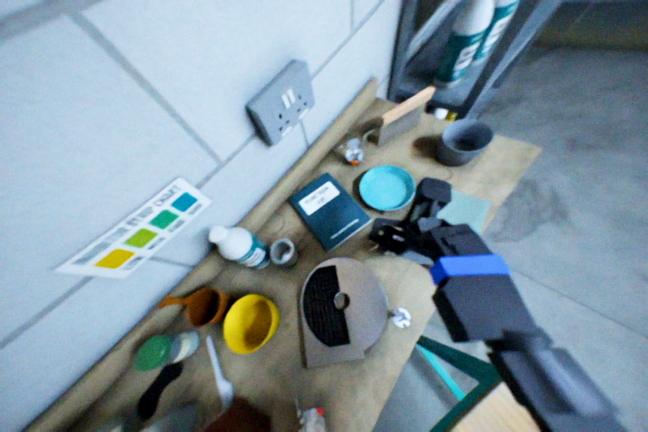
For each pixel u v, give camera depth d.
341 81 0.597
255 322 0.519
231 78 0.369
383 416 1.113
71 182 0.297
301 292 0.532
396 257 0.530
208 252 0.546
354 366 0.457
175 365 0.512
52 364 0.422
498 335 0.199
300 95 0.450
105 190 0.324
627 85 1.635
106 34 0.258
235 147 0.440
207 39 0.321
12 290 0.322
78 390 0.467
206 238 0.514
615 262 1.240
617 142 1.490
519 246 1.322
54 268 0.337
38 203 0.289
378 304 0.482
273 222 0.627
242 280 0.570
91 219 0.332
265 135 0.454
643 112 1.543
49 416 0.458
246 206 0.560
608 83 1.664
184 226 0.446
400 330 0.469
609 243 1.277
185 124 0.353
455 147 0.626
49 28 0.236
